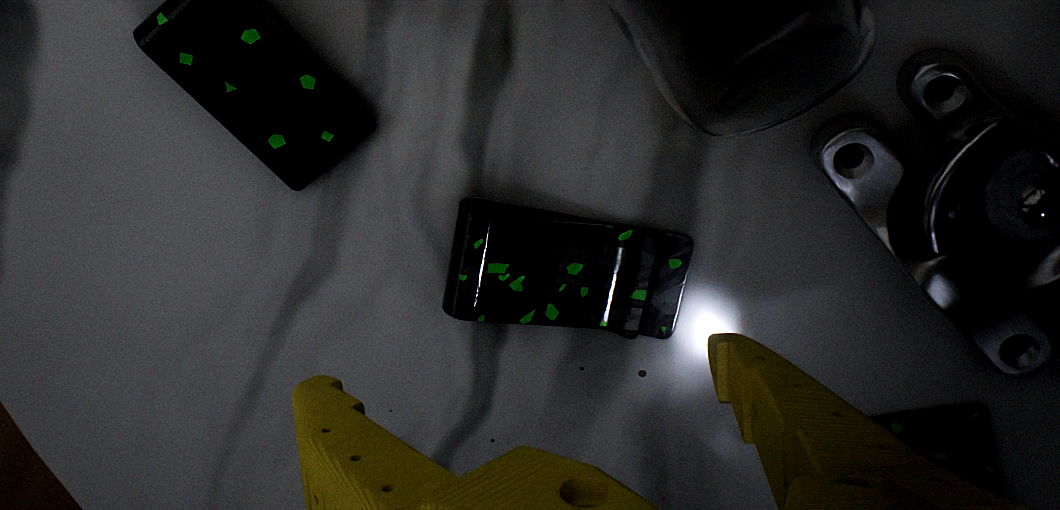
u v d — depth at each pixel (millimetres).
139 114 257
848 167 230
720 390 198
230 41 240
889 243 227
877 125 230
